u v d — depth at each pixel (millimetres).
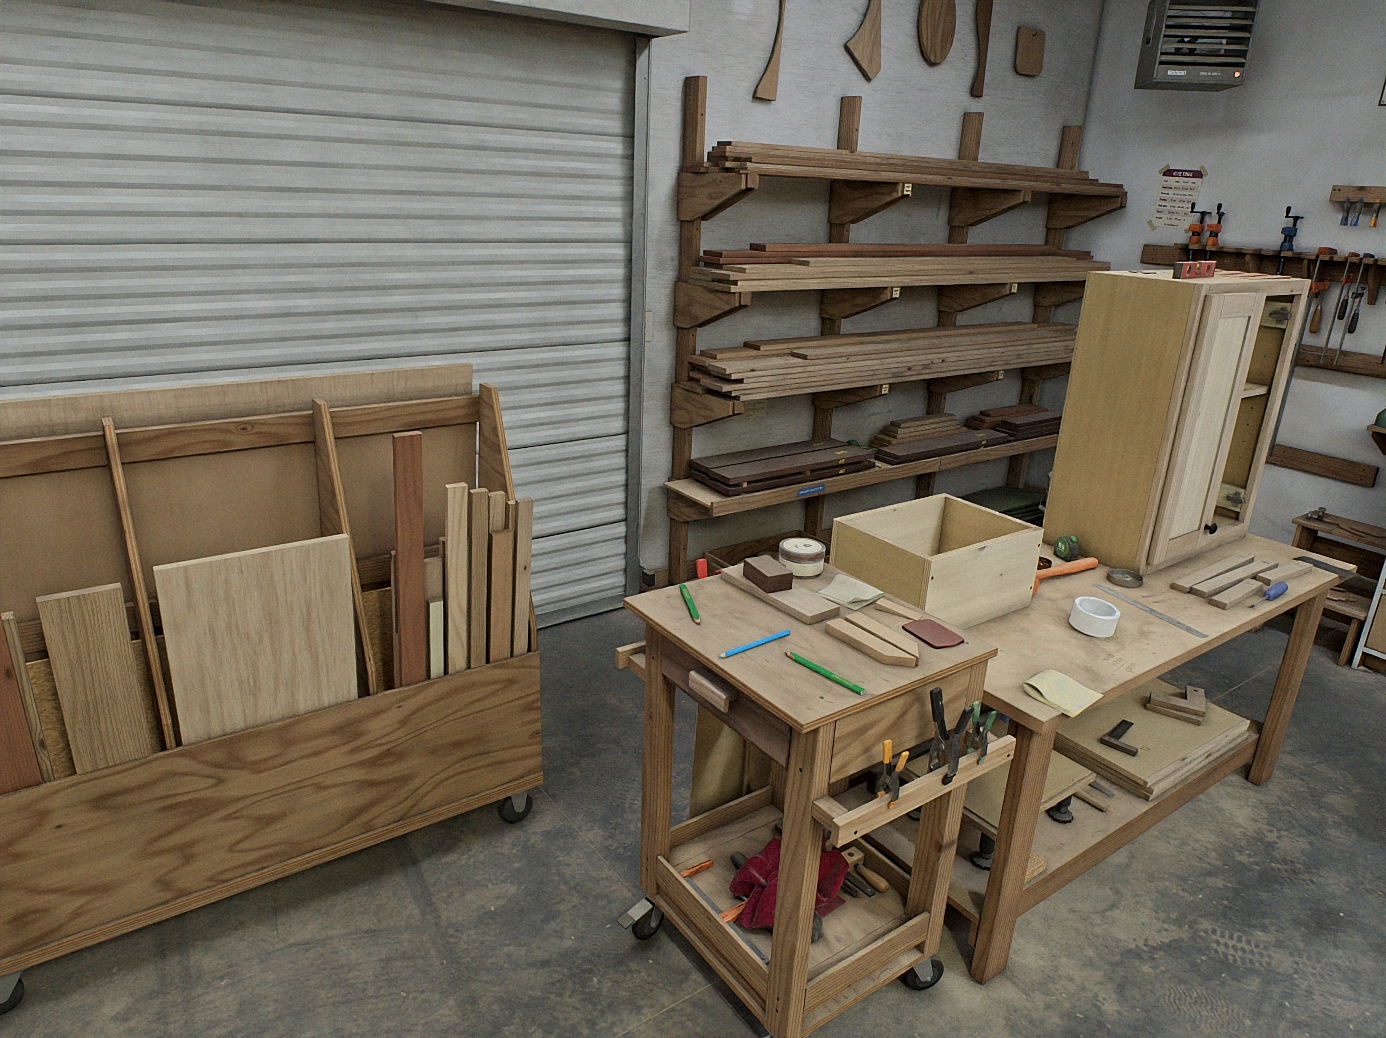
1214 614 2203
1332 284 3927
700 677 1680
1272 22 3943
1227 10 3627
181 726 1853
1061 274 4340
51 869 1780
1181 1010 1966
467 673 2208
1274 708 2676
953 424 4500
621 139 3214
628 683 3191
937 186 4229
